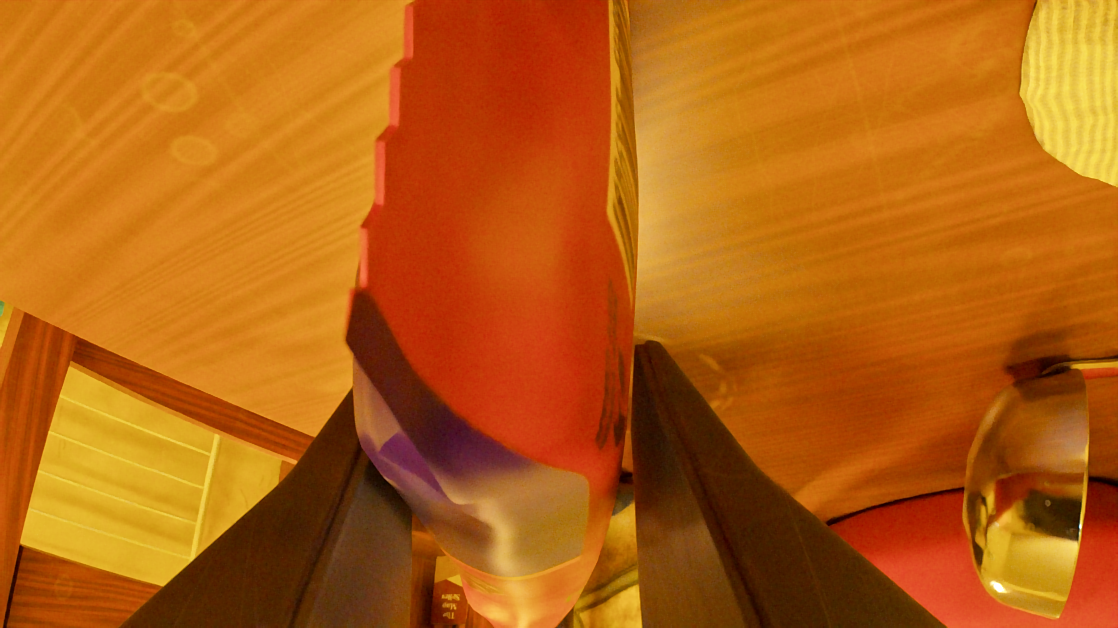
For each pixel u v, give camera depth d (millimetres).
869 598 52
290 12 109
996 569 176
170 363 244
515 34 50
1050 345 188
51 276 192
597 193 56
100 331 224
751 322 191
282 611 52
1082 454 160
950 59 105
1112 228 136
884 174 134
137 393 375
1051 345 188
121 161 144
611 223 60
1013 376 209
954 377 212
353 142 138
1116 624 249
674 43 111
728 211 150
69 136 136
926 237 150
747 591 54
